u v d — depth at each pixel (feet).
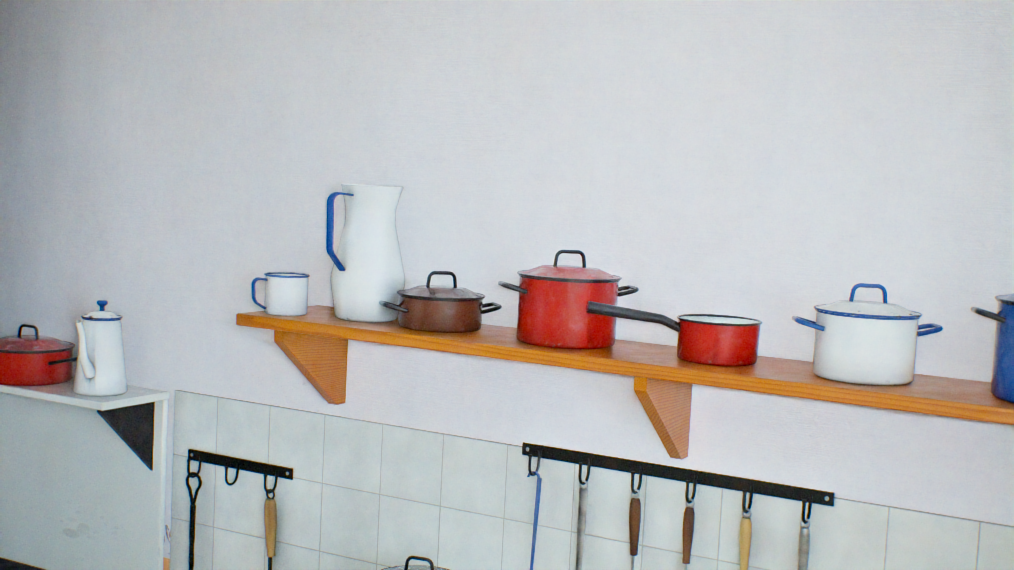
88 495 10.432
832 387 6.751
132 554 10.232
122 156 10.244
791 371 7.231
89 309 10.498
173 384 10.106
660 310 8.138
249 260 9.685
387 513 9.170
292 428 9.537
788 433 7.784
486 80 8.649
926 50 7.296
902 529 7.464
